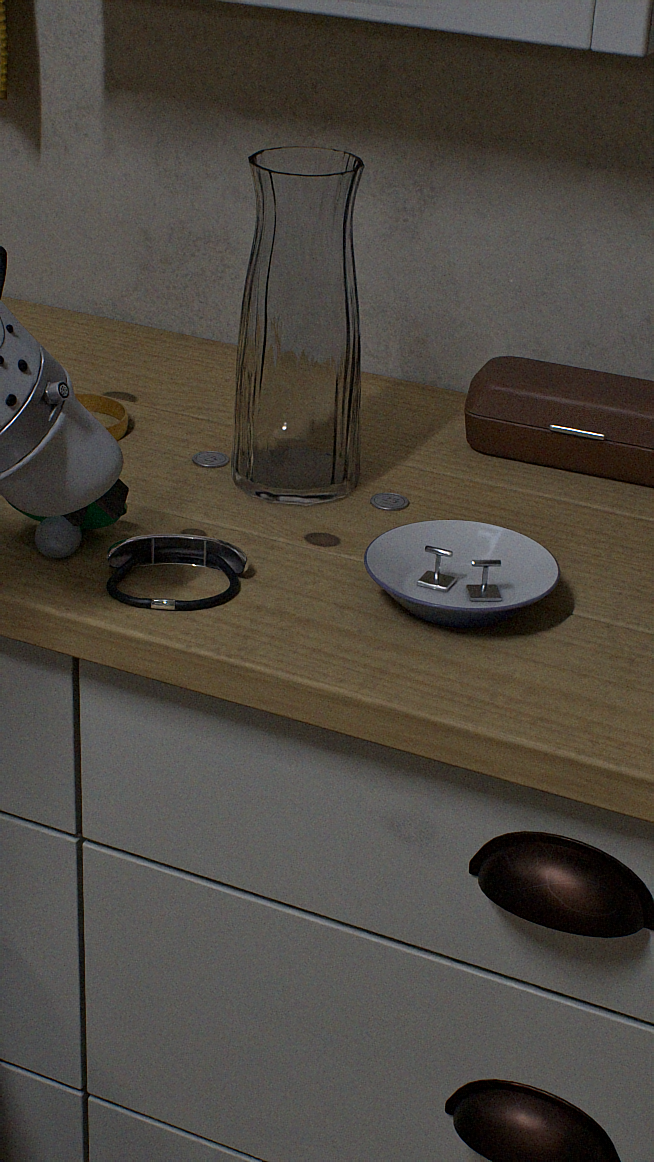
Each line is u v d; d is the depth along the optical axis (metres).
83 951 1.141
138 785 1.055
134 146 1.348
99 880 1.100
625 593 1.047
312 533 1.098
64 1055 1.179
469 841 0.970
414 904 1.004
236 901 1.060
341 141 1.276
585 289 1.244
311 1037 1.079
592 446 1.175
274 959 1.066
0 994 1.182
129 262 1.391
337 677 0.950
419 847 0.986
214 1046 1.117
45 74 1.355
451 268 1.280
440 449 1.217
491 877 0.951
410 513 1.128
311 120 1.279
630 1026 0.975
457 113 1.232
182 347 1.364
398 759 0.968
